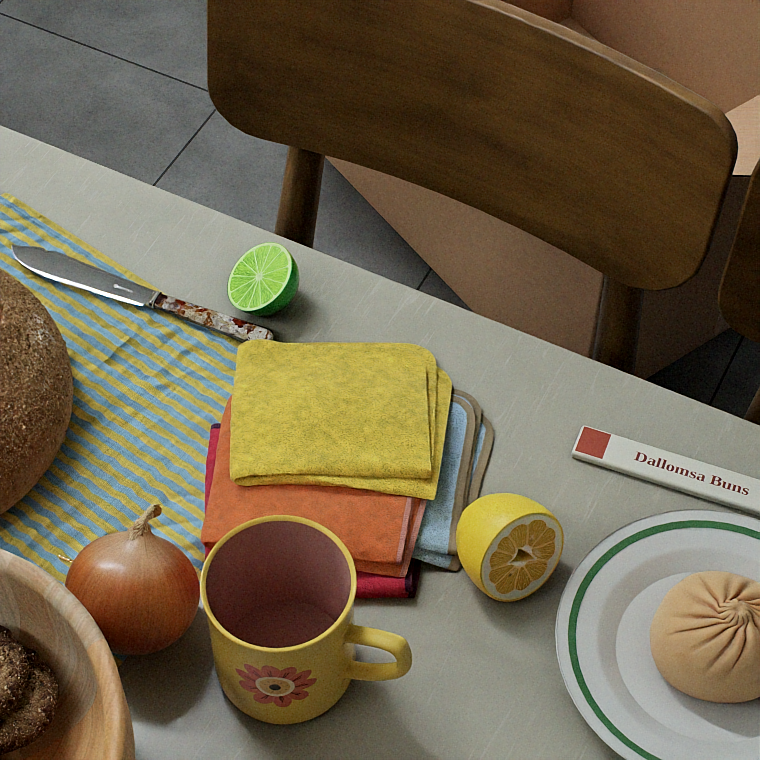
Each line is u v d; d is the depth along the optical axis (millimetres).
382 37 1331
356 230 2203
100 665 880
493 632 1016
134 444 1098
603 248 1342
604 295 1410
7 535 1055
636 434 1105
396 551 1022
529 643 1012
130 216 1221
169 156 2284
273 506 1040
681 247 1283
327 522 1033
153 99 2350
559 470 1088
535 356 1144
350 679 984
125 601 949
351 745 972
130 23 2446
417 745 972
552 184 1336
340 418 1071
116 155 2284
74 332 1155
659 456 1086
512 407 1118
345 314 1166
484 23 1278
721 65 2201
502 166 1356
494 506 1005
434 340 1152
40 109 2338
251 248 1164
